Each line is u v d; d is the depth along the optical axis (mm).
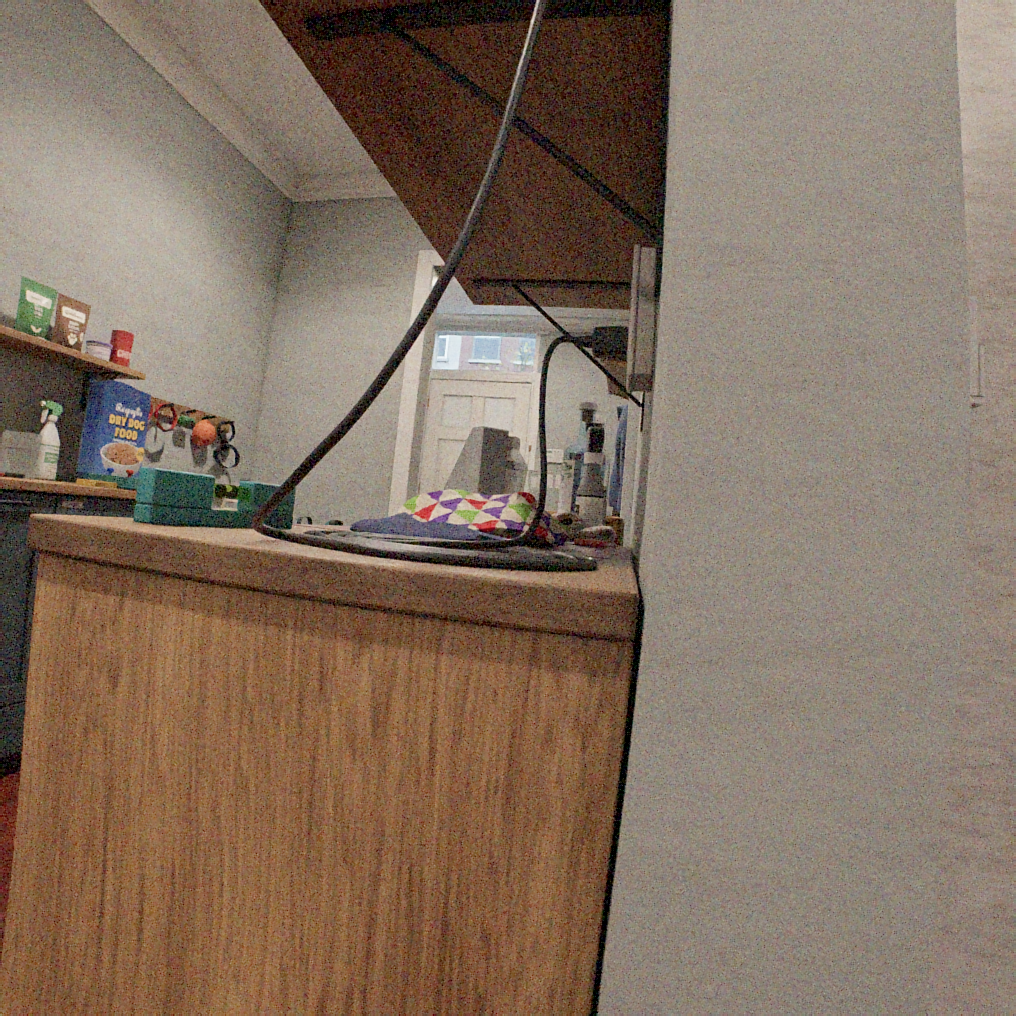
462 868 277
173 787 310
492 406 5573
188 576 313
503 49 505
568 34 480
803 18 249
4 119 1742
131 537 323
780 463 234
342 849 289
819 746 220
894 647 219
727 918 220
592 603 272
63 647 333
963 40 425
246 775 302
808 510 230
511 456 1284
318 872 290
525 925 268
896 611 220
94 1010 307
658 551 240
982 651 384
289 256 3415
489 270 1019
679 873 225
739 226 246
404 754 288
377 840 286
